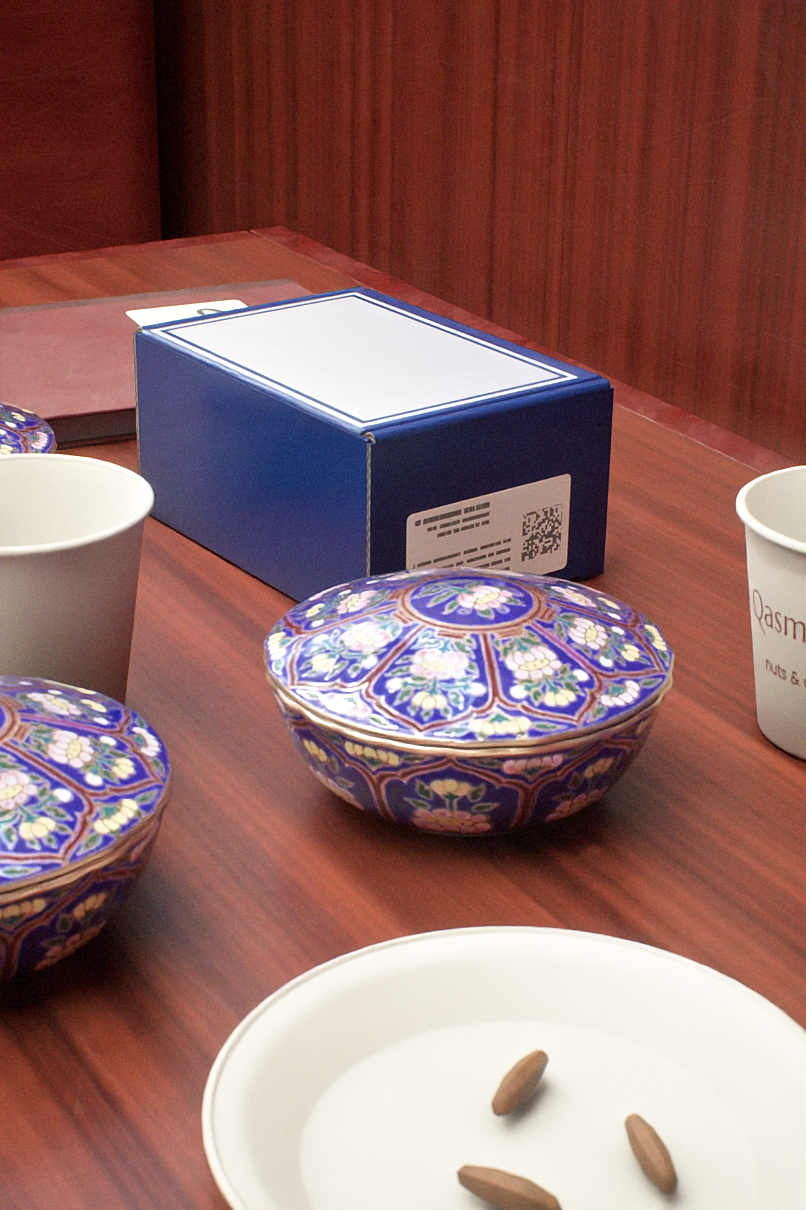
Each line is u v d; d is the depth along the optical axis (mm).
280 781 553
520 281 985
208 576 678
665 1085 434
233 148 1221
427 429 615
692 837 528
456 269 1033
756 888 506
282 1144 408
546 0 923
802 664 550
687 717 589
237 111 1208
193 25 1236
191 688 603
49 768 455
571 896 502
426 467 620
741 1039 433
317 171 1138
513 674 503
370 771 501
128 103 1212
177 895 500
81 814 447
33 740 462
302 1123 419
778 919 494
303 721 510
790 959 478
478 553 644
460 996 453
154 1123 421
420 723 492
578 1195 402
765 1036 431
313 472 632
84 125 1203
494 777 494
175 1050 444
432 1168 409
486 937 461
